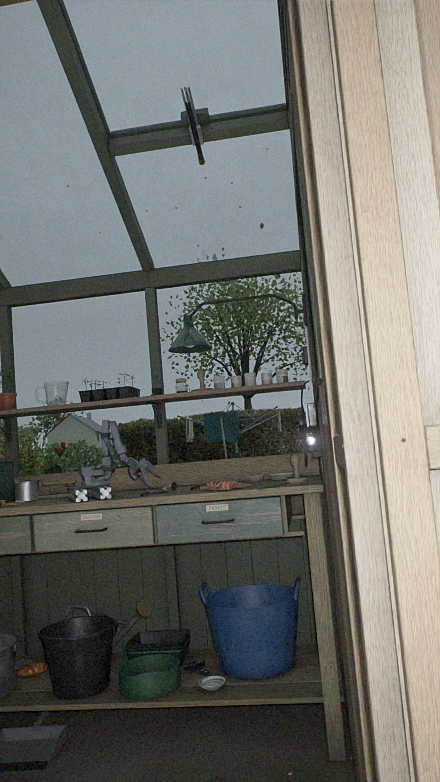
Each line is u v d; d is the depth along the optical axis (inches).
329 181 26.14
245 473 99.23
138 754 80.17
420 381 24.78
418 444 23.37
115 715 93.06
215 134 84.44
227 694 78.43
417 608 22.88
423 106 25.71
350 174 25.12
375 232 24.30
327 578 76.03
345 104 24.93
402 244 24.16
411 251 25.27
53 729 86.94
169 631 96.72
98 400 98.59
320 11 26.84
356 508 24.84
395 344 23.82
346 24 25.19
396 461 23.44
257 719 87.51
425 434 23.50
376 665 24.22
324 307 38.66
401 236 24.19
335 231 25.92
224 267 104.59
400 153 25.68
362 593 24.53
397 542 23.18
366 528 24.72
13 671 86.37
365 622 24.42
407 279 25.20
